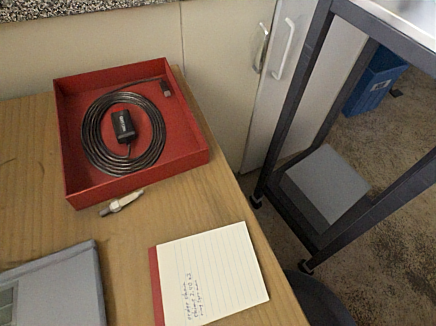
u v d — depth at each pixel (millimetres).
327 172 981
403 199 527
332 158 1022
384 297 1051
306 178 955
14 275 303
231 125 913
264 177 994
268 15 639
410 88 1893
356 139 1542
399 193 529
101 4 445
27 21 428
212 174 431
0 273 304
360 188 955
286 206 995
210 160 446
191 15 548
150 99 511
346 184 958
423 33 385
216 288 325
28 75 490
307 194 917
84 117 462
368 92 1503
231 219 389
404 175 866
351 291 1052
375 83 1457
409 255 1164
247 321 316
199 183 418
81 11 439
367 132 1585
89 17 465
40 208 369
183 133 470
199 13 553
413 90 1883
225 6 569
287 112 722
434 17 415
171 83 535
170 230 370
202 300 316
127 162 422
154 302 309
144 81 535
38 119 459
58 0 413
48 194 382
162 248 346
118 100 498
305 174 965
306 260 1018
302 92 674
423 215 1290
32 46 458
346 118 1638
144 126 470
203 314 308
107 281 325
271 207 1229
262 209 1219
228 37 633
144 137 456
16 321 278
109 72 497
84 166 411
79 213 371
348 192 939
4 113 459
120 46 530
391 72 1421
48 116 465
